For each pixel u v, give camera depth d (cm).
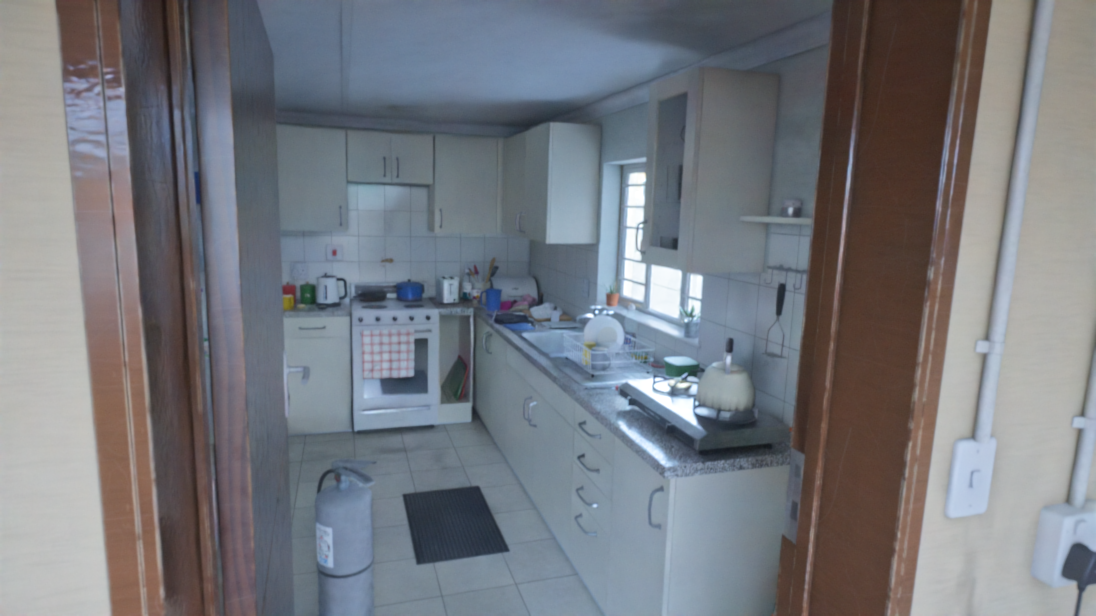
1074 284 93.1
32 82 51.4
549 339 385.1
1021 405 93.8
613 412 237.9
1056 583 97.5
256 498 90.5
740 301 251.7
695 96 220.2
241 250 81.3
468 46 252.8
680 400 227.0
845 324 98.4
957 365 88.5
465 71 300.9
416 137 460.1
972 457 91.1
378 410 449.1
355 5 203.9
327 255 484.1
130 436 57.5
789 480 111.7
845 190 96.3
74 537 57.8
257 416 95.1
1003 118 83.7
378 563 293.9
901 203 88.1
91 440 56.9
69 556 57.9
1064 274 92.1
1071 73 86.2
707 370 210.7
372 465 402.5
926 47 83.8
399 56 273.7
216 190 77.7
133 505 58.5
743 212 231.9
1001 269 86.4
